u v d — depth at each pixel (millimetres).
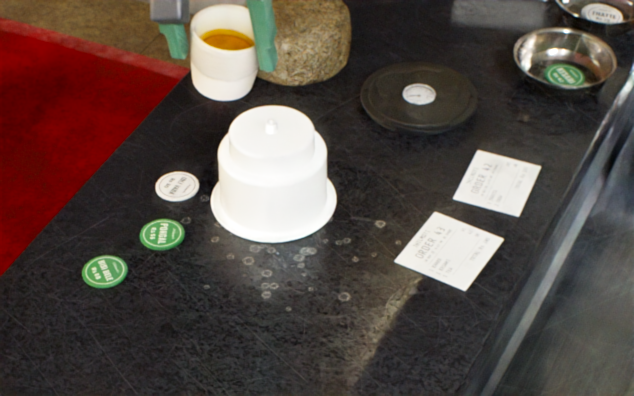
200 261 1120
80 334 1074
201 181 1186
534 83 1224
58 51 3074
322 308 1077
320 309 1076
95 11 3182
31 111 2930
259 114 1118
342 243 1125
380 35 1318
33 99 2958
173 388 1031
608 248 1316
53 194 2742
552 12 1332
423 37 1312
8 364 1057
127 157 1214
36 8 3207
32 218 2698
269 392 1023
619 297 1272
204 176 1190
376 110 1216
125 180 1193
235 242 1133
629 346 1231
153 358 1052
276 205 1107
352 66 1286
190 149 1216
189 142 1223
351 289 1089
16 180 2779
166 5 931
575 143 1195
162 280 1108
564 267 1302
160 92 2946
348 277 1098
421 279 1092
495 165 1180
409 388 1018
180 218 1156
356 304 1078
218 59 1094
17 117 2919
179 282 1105
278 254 1120
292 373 1034
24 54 3075
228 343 1058
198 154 1211
